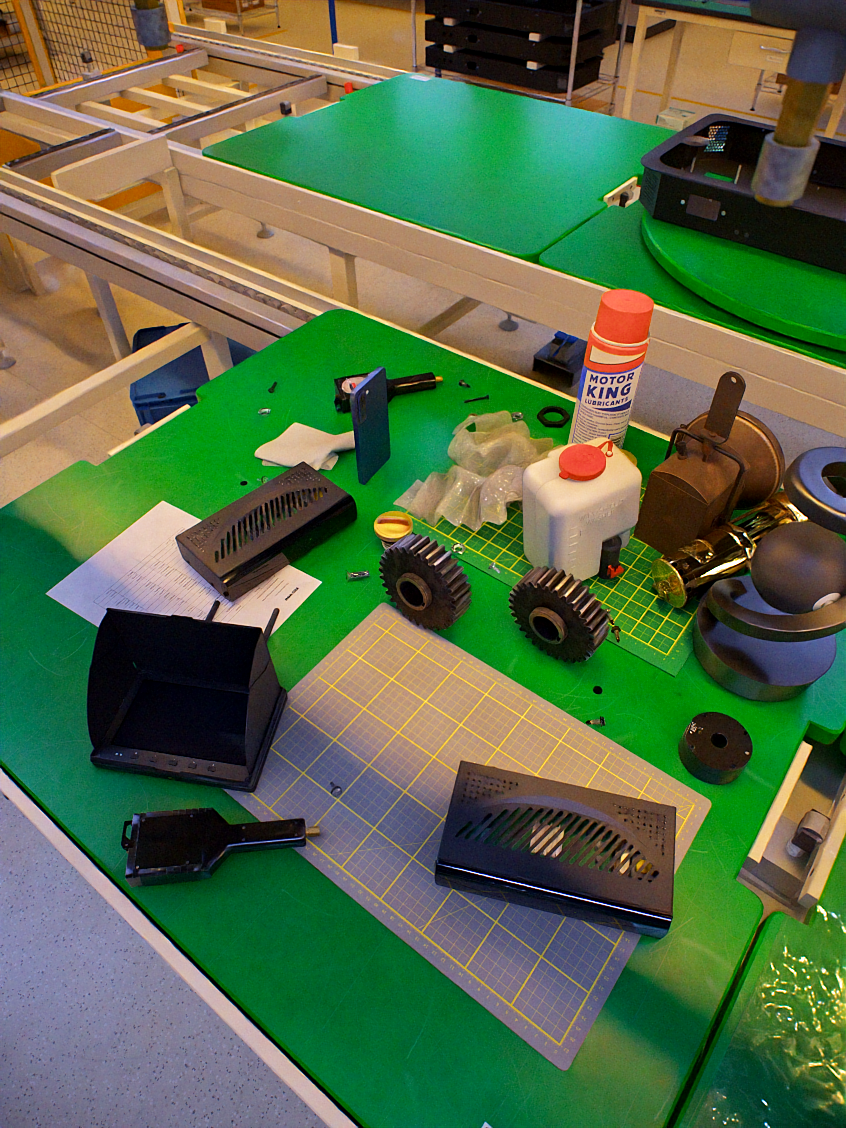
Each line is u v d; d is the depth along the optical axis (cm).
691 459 94.0
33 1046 129.9
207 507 107.6
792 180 33.0
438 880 69.4
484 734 82.6
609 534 90.6
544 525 87.4
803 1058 61.9
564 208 177.4
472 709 84.7
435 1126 59.0
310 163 197.4
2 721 84.0
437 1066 61.8
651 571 95.6
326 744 81.8
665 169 157.3
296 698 85.7
